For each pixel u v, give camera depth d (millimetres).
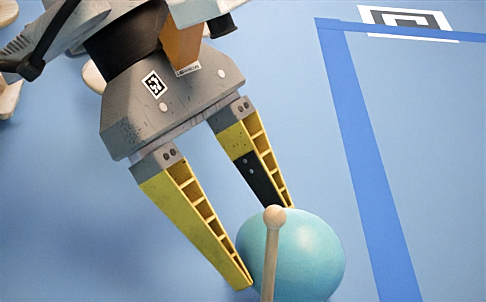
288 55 1040
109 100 635
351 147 872
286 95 954
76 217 738
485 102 979
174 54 635
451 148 886
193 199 641
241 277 639
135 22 635
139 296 661
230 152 696
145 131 614
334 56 1047
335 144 874
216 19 616
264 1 1176
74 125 864
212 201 774
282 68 1009
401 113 941
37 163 802
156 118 622
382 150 872
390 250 734
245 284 641
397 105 955
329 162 845
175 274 686
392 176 833
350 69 1021
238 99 689
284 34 1090
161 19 643
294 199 787
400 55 1066
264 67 1007
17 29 1041
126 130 616
